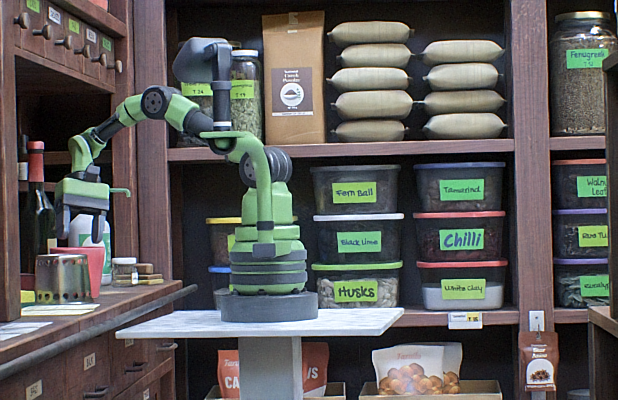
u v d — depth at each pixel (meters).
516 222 3.403
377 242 3.447
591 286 3.415
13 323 2.232
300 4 3.713
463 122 3.442
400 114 3.454
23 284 2.737
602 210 3.406
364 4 3.721
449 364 3.553
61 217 2.846
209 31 3.744
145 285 3.232
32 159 2.930
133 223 3.381
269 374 2.670
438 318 3.414
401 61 3.479
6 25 2.300
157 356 3.205
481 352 3.707
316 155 3.431
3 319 2.270
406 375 3.475
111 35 3.331
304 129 3.452
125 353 2.827
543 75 3.392
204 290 3.747
